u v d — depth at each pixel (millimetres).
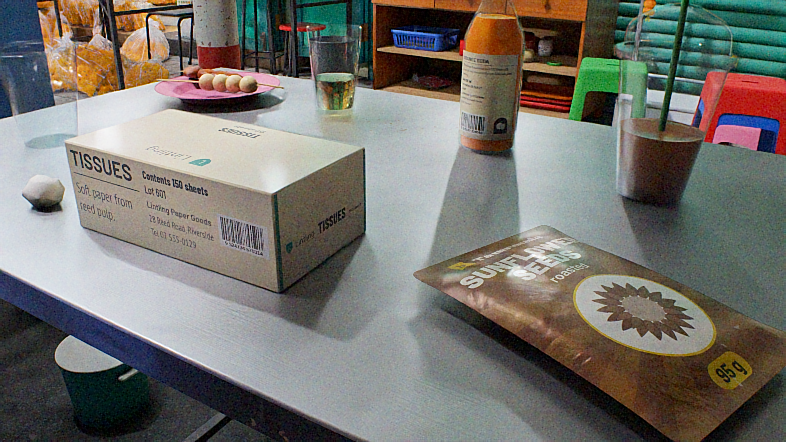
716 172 620
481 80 626
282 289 400
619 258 396
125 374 1236
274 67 3983
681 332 323
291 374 326
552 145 690
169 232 431
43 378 1412
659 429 273
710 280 421
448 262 412
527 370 332
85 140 457
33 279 409
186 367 345
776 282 419
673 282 371
